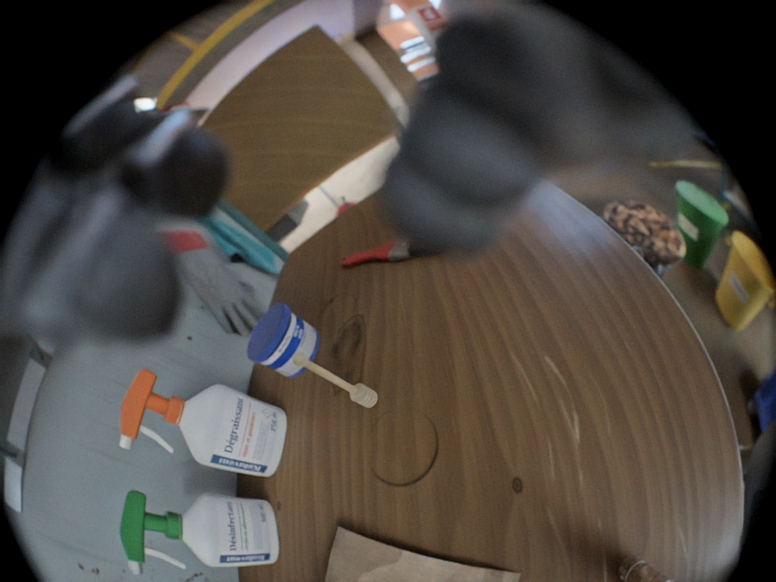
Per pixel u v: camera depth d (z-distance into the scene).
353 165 2.113
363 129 0.891
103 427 0.174
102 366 0.191
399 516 0.195
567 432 0.148
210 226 0.402
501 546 0.139
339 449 0.264
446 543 0.163
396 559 0.166
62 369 0.120
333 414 0.292
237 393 0.281
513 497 0.153
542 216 0.234
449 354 0.238
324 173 1.115
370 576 0.165
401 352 0.273
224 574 0.245
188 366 0.343
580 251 0.189
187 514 0.183
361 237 0.459
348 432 0.267
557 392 0.165
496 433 0.182
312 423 0.306
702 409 0.069
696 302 0.434
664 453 0.088
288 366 0.345
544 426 0.161
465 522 0.164
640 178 0.709
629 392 0.125
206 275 0.368
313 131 0.860
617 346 0.142
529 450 0.161
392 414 0.246
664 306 0.115
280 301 0.551
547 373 0.175
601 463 0.122
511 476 0.161
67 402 0.122
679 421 0.085
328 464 0.264
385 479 0.219
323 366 0.341
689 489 0.058
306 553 0.226
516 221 0.255
